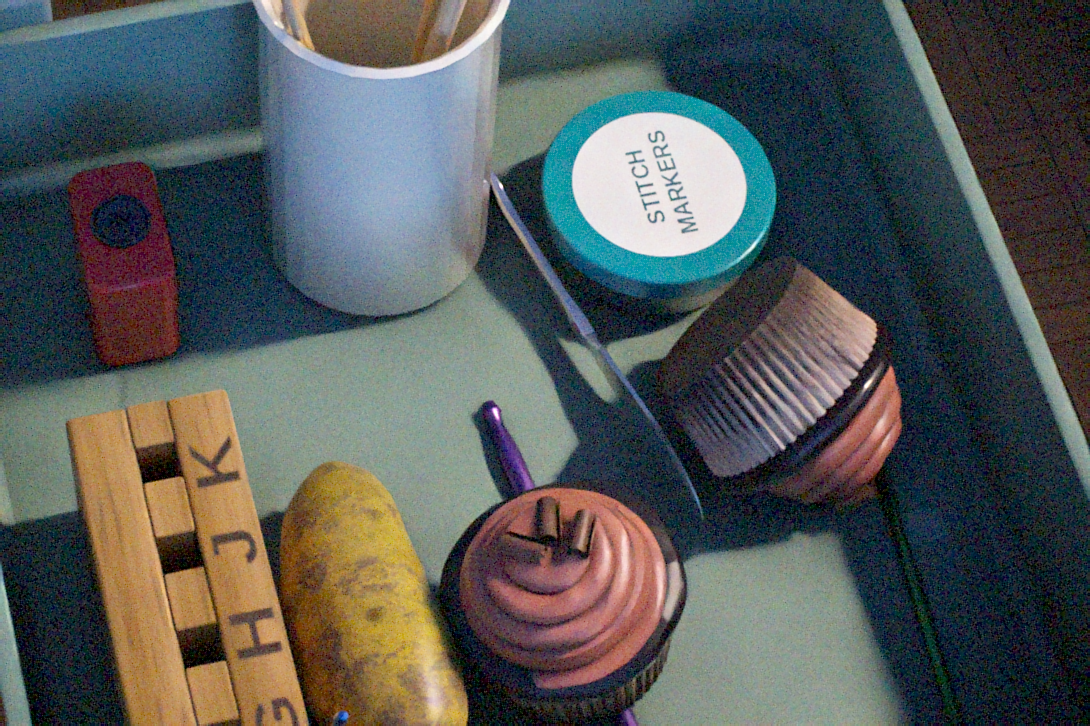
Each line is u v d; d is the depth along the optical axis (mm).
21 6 835
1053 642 816
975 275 826
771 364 798
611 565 759
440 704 760
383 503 800
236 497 780
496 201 883
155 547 772
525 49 904
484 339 869
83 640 811
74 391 855
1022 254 1740
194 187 895
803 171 906
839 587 828
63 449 844
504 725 802
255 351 864
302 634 787
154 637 757
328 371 861
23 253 880
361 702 763
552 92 919
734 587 827
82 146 889
